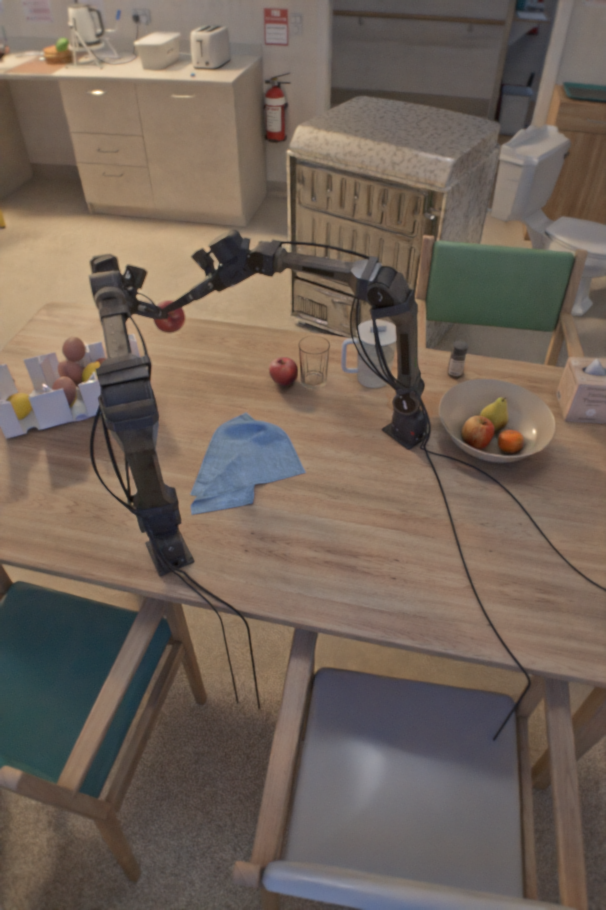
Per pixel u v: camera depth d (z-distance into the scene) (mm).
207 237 3917
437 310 2177
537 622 1183
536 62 5850
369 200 2554
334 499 1402
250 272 1365
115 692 1181
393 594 1229
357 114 2681
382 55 4991
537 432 1499
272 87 3794
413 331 1325
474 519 1362
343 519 1362
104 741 1318
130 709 1375
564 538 1325
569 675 1108
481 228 2915
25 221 4109
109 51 3872
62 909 1453
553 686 1189
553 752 1101
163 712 1809
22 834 1570
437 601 1217
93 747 1107
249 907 1464
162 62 3486
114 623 1517
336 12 4773
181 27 3731
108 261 1184
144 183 3891
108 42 3658
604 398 1523
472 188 2564
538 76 5931
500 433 1493
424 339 2002
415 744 1309
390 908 776
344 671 1440
